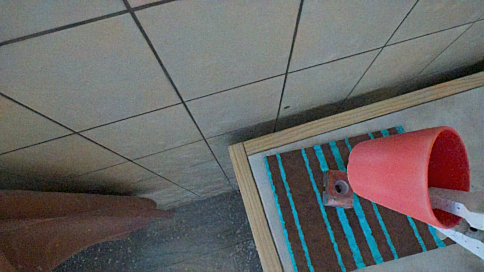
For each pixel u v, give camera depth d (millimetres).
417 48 375
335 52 319
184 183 747
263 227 390
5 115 248
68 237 453
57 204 384
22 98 233
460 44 405
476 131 429
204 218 1137
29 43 184
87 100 264
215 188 979
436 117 443
